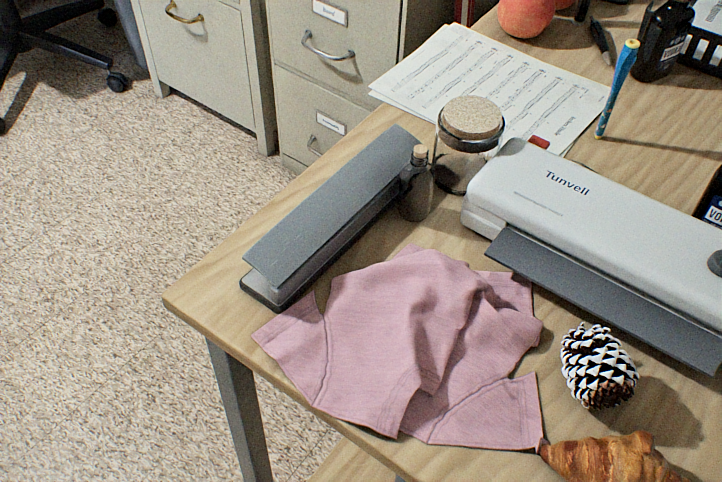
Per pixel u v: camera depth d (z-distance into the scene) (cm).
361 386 68.1
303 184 86.9
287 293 73.4
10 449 143.0
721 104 98.8
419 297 72.1
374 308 74.0
